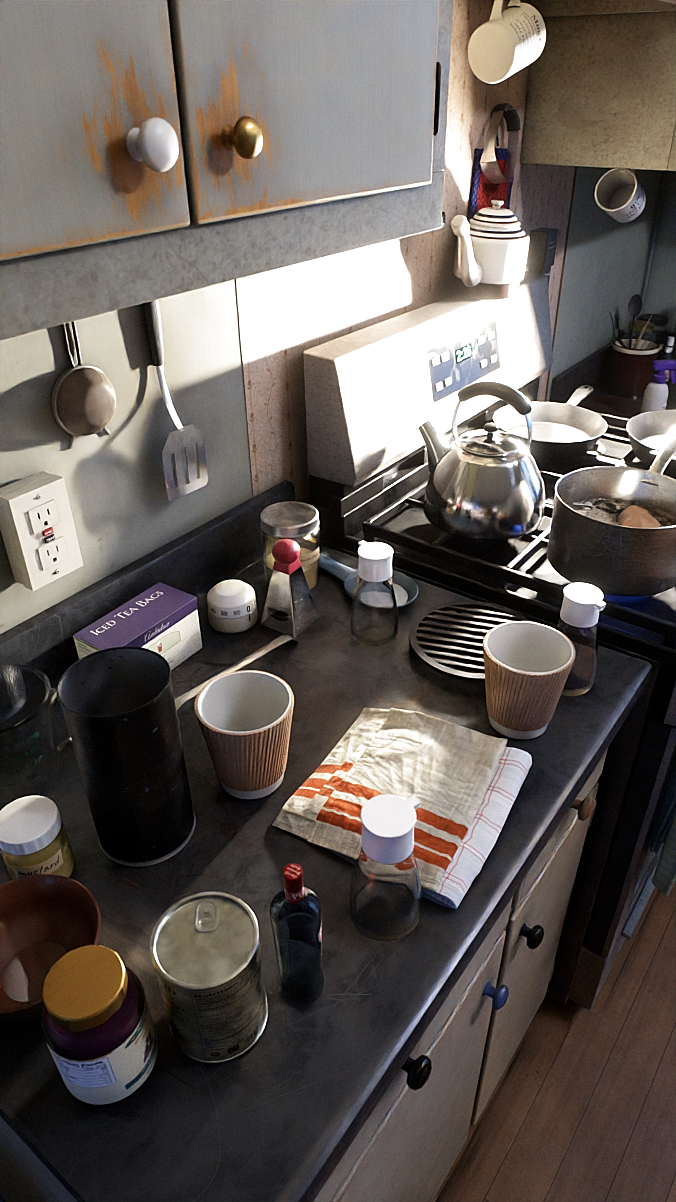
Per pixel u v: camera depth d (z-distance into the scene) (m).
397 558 1.253
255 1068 0.613
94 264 0.524
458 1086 1.034
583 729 0.933
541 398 2.087
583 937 1.401
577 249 1.951
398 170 0.742
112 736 0.677
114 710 0.782
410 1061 0.732
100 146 0.489
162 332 0.991
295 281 1.158
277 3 0.562
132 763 0.699
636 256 2.324
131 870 0.772
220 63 0.540
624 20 1.364
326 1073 0.609
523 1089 1.428
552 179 1.725
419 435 1.351
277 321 1.155
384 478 1.400
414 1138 0.912
